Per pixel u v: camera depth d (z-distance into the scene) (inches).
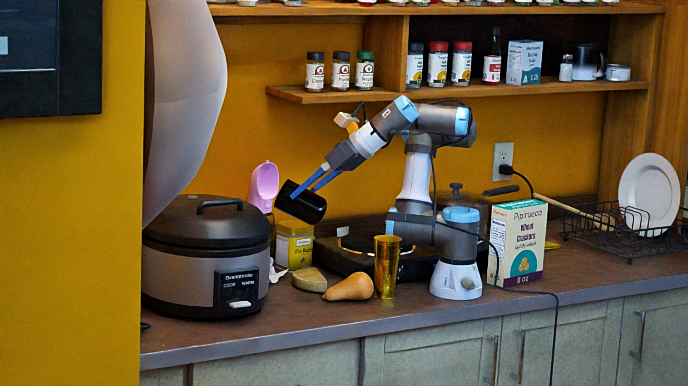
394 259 124.78
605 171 162.04
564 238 150.71
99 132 62.48
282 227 132.80
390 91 137.20
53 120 61.16
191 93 67.05
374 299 125.49
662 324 141.26
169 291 116.07
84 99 60.90
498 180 155.43
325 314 120.28
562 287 132.56
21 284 62.02
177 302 115.95
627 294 135.87
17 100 59.25
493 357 127.50
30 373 63.20
